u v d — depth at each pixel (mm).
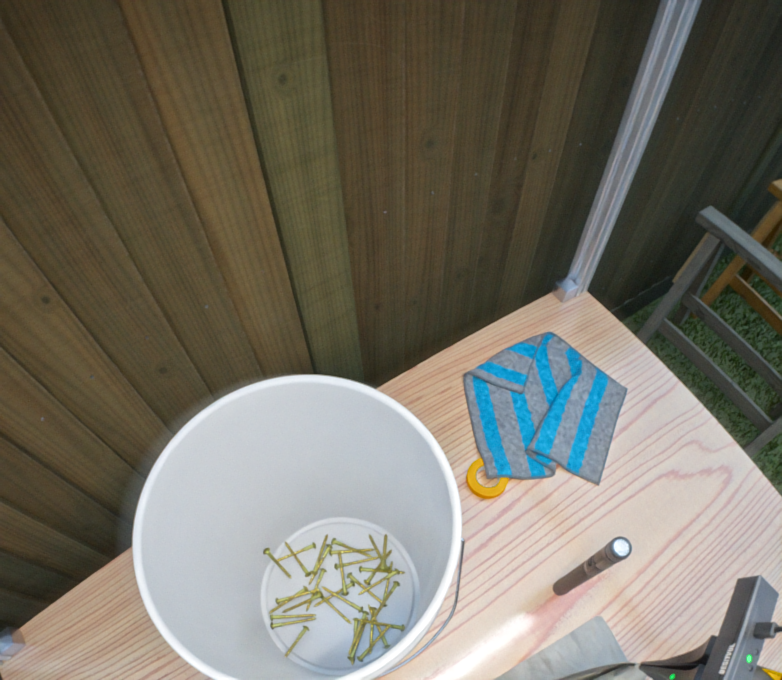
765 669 359
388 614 748
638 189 1058
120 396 659
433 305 982
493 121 634
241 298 674
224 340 714
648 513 806
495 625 747
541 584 768
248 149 473
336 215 616
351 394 475
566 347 918
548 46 546
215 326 679
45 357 526
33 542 762
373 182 630
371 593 749
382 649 730
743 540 786
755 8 638
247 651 555
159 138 400
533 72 583
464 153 674
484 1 446
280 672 545
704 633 733
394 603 754
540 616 750
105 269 488
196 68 362
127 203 444
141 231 484
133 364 638
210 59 360
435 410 876
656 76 508
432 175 676
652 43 476
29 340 491
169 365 679
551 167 804
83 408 635
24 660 723
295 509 733
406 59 481
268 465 596
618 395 869
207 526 559
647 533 794
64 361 549
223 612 577
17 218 375
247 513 642
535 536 795
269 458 584
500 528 800
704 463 839
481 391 885
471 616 752
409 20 433
